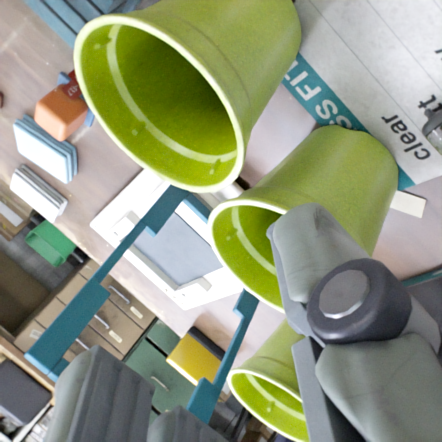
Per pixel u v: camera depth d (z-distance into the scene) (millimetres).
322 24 285
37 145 517
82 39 254
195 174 294
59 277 3330
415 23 259
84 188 567
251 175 403
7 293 3127
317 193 278
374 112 305
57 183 593
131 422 126
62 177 537
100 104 290
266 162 383
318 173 289
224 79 235
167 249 533
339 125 324
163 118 308
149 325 2883
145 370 2768
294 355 85
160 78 308
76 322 294
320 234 102
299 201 270
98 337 2698
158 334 2847
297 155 308
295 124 343
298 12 287
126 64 291
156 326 2853
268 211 343
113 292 2790
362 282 83
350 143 307
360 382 74
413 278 381
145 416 130
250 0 264
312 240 102
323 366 79
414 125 297
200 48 232
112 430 120
